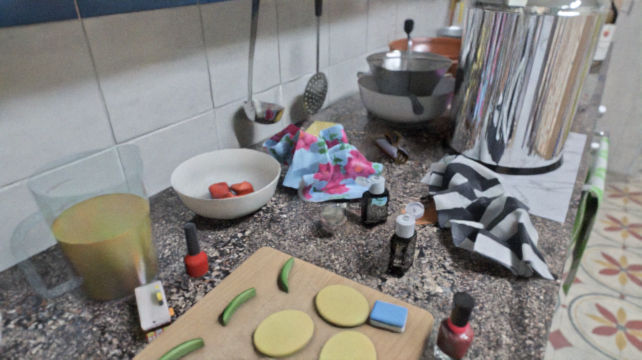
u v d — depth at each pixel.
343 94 1.172
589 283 1.789
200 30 0.702
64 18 0.522
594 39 0.665
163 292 0.467
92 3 0.545
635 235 2.092
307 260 0.553
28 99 0.514
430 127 0.974
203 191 0.685
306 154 0.682
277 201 0.685
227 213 0.589
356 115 1.047
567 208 0.663
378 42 1.265
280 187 0.726
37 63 0.511
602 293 1.737
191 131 0.746
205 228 0.618
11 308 0.479
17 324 0.459
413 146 0.879
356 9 1.104
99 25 0.560
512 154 0.748
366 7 1.146
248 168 0.718
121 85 0.610
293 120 1.002
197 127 0.755
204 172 0.701
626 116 2.526
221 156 0.712
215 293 0.470
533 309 0.476
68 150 0.572
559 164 0.785
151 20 0.622
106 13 0.564
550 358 1.459
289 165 0.740
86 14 0.543
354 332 0.411
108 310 0.476
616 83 2.486
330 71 1.082
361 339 0.404
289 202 0.682
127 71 0.612
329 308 0.439
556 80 0.677
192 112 0.736
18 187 0.532
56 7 0.511
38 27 0.501
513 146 0.740
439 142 0.897
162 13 0.634
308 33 0.957
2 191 0.518
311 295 0.467
